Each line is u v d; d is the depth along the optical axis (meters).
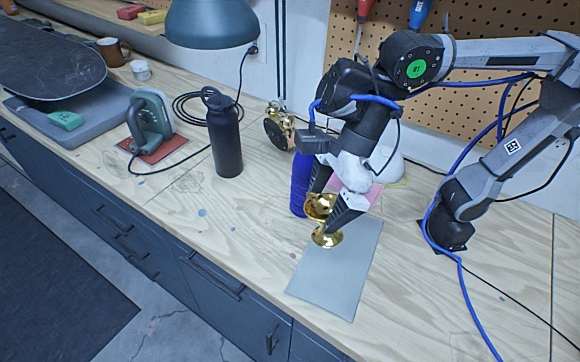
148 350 1.304
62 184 1.303
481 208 0.580
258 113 1.031
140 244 1.126
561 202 0.738
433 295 0.595
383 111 0.403
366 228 0.701
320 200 0.530
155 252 1.062
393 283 0.610
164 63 1.278
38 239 1.669
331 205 0.524
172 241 0.851
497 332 0.549
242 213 0.724
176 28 0.422
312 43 0.859
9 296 1.443
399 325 0.552
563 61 0.388
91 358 1.273
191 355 1.295
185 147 0.891
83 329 1.350
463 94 0.696
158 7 1.089
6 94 1.066
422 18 0.615
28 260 1.577
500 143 0.541
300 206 0.686
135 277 1.536
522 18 0.563
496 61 0.378
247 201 0.751
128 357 1.283
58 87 0.893
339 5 0.733
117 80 1.162
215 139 0.713
